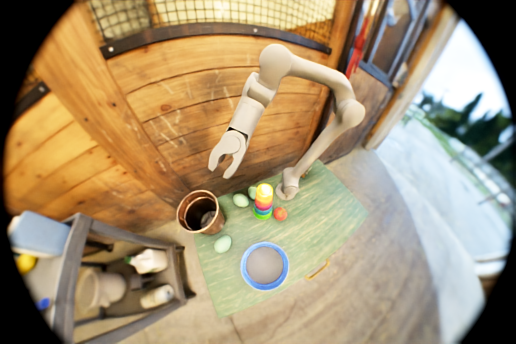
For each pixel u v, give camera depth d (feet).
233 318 1.652
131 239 1.154
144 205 2.091
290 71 0.565
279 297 2.003
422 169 5.371
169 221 3.060
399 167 5.231
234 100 1.550
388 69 1.756
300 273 1.130
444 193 3.704
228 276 1.102
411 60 1.827
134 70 0.637
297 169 1.374
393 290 1.601
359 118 0.678
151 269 1.432
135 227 2.422
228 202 1.758
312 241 1.385
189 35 0.658
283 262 1.212
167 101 1.097
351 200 1.784
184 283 2.047
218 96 1.394
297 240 1.404
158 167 1.641
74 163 0.692
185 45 0.728
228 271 1.141
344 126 0.774
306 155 1.208
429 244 2.103
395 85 2.768
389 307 1.342
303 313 1.713
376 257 2.343
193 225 1.281
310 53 1.289
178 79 0.976
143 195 1.895
